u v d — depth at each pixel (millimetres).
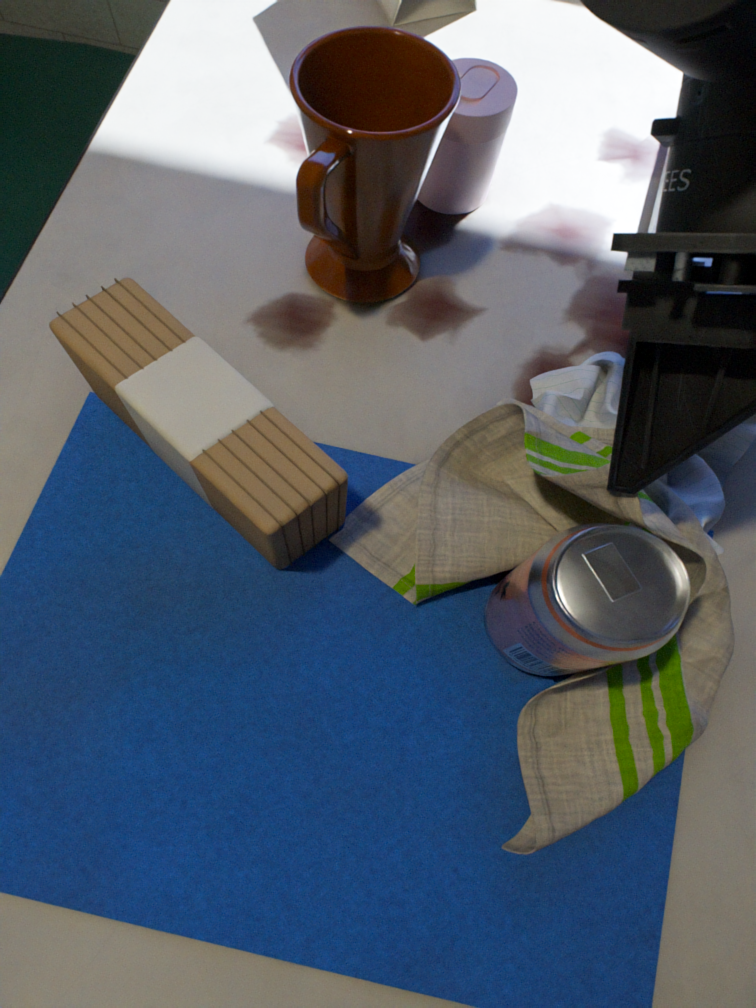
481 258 498
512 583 340
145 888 355
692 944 362
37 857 357
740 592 426
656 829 377
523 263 498
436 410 456
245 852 363
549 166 529
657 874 370
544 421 419
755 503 446
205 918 352
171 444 346
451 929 356
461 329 478
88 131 877
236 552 416
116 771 373
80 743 376
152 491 425
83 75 905
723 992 356
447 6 578
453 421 454
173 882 357
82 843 361
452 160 460
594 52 571
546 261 500
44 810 365
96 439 435
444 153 457
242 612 404
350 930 354
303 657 397
